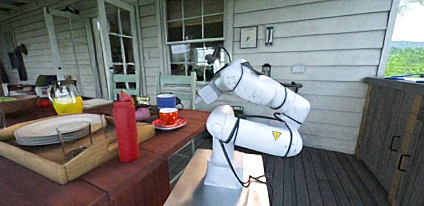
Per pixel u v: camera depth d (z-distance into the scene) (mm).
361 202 1210
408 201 1035
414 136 1034
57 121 667
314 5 1767
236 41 2196
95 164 438
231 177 555
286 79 2030
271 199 585
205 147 2051
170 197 521
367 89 1713
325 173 1540
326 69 1833
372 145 1494
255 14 2030
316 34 1801
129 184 404
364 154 1617
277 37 1973
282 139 418
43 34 4224
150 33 2765
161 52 2720
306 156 1833
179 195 529
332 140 1944
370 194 1285
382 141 1352
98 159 444
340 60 1758
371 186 1371
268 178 1476
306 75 1920
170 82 1442
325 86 1866
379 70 1636
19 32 4768
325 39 1783
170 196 525
